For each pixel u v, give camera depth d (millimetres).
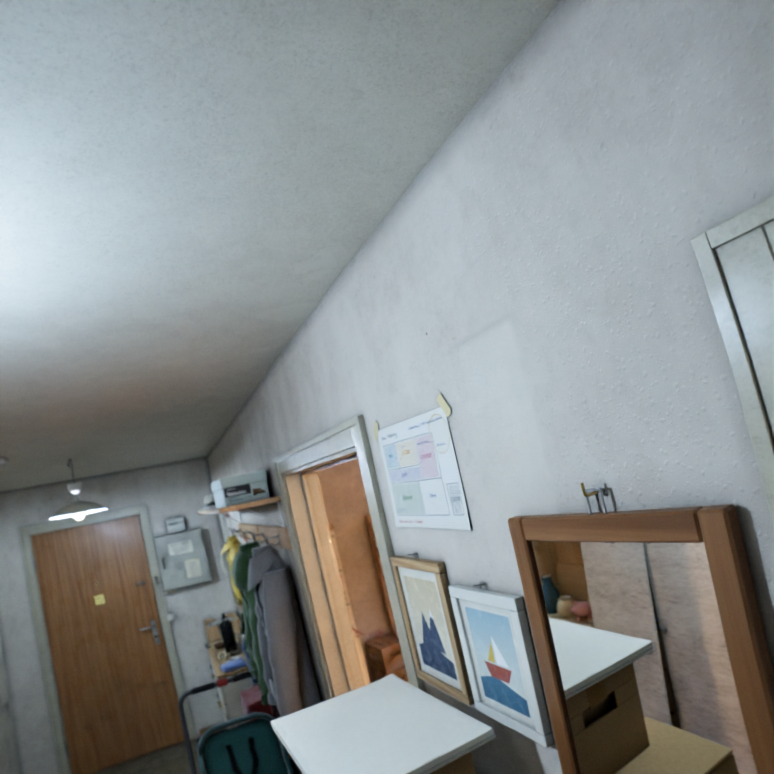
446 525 926
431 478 950
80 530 4089
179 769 3561
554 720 678
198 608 4330
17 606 3763
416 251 892
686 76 419
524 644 736
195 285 1075
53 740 3649
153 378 1706
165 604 4215
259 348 1661
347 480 4373
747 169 389
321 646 1903
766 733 409
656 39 437
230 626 3654
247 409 2487
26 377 1363
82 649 3884
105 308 1066
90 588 4018
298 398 1663
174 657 4143
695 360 462
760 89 368
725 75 390
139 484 4368
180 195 745
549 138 581
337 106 637
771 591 416
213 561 4476
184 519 4458
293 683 1927
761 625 420
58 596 3904
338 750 777
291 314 1411
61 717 3706
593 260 556
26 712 3622
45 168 601
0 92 476
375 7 493
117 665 3961
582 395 601
